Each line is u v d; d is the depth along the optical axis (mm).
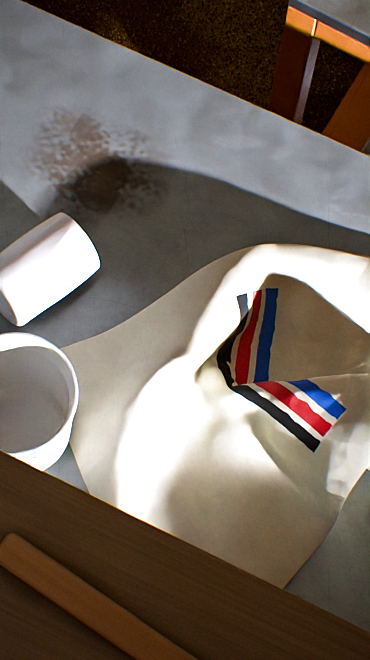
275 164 993
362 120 1675
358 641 556
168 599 559
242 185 985
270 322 938
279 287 932
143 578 562
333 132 1668
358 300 936
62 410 899
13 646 550
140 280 955
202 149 995
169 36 1964
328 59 1961
